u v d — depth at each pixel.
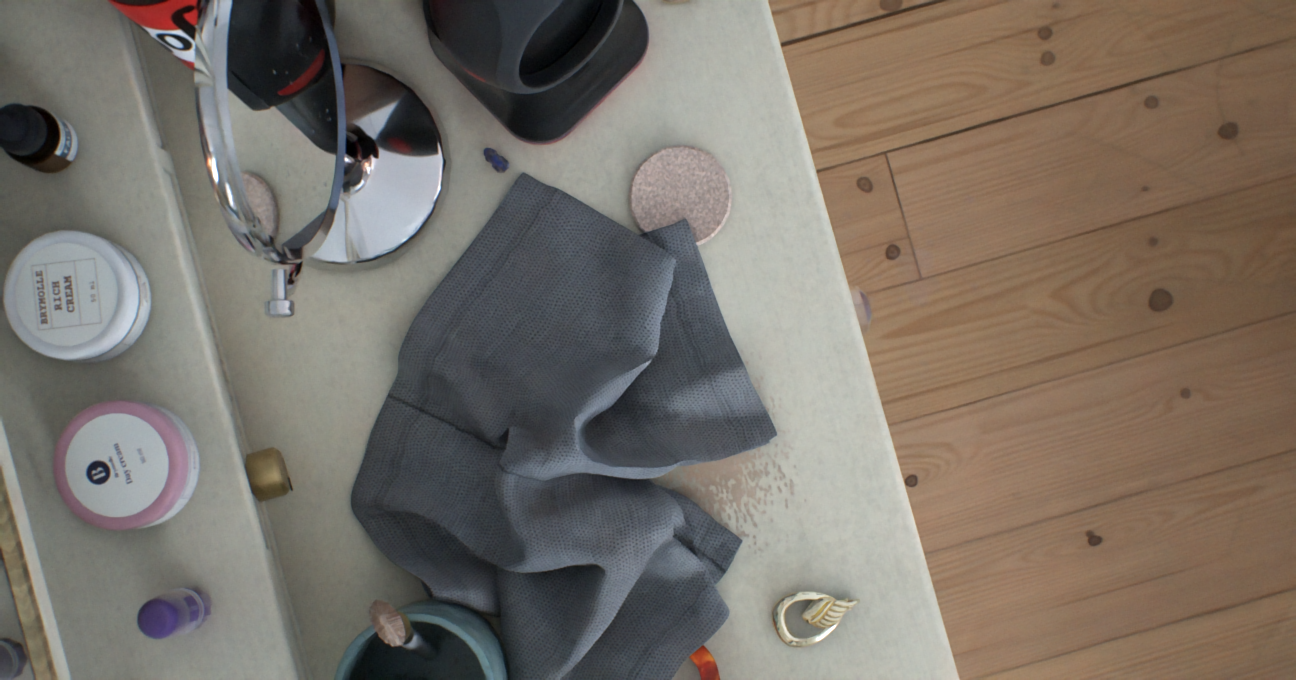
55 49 1.073
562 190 1.156
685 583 1.141
